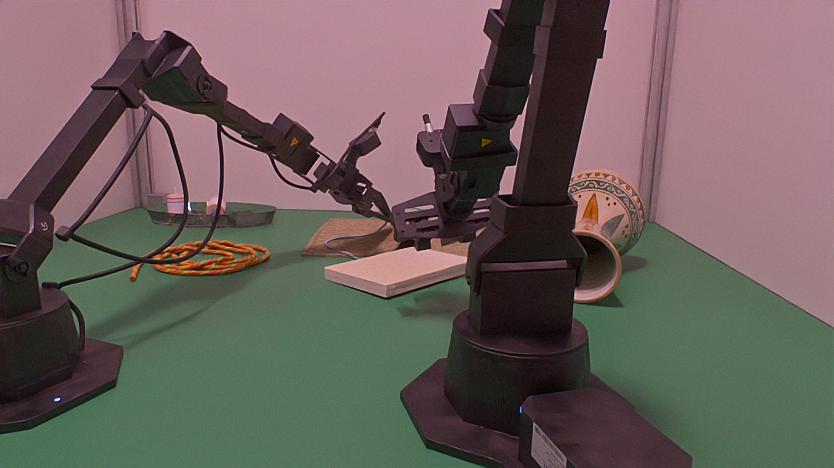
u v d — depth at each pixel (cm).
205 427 51.0
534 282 51.1
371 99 146.9
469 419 50.6
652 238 127.8
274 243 117.1
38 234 54.3
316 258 106.5
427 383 57.8
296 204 153.9
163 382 59.0
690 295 89.4
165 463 45.9
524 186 46.6
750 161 99.9
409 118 147.4
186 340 69.3
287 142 93.1
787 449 49.3
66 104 124.6
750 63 100.9
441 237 73.8
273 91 147.8
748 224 99.9
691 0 127.1
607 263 86.7
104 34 137.3
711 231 114.0
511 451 46.7
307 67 146.0
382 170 150.7
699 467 46.6
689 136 126.0
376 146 105.9
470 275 51.0
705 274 100.9
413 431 51.0
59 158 59.7
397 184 151.3
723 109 110.5
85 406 54.1
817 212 81.2
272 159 97.9
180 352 66.0
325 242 115.3
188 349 66.8
